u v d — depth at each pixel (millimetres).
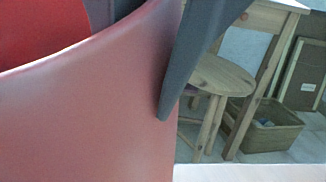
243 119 1529
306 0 2071
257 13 1283
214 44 1788
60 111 84
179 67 90
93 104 88
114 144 102
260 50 2157
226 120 1665
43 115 83
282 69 2197
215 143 1743
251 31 2064
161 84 107
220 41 1790
